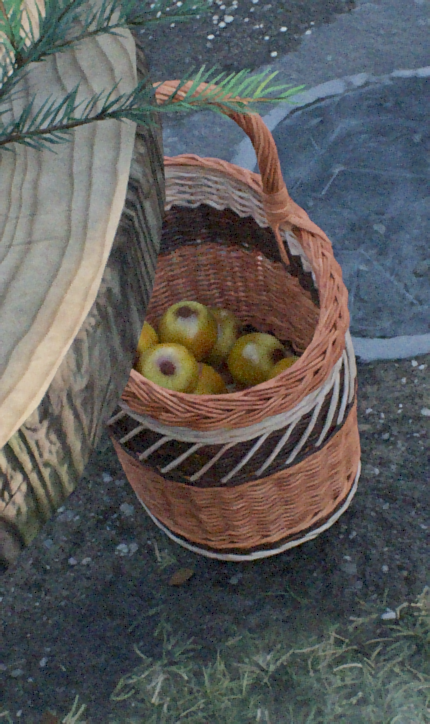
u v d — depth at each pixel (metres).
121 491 1.911
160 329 1.909
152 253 0.659
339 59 2.427
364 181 2.222
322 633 1.722
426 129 2.275
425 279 2.067
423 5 2.484
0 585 1.846
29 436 0.556
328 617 1.735
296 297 1.904
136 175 0.644
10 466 0.551
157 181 0.679
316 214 2.192
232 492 1.692
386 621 1.718
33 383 0.567
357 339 2.010
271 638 1.729
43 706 1.721
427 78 2.356
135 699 1.707
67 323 0.586
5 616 1.814
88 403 0.591
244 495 1.705
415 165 2.226
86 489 1.923
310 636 1.722
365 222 2.163
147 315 1.989
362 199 2.196
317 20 2.507
